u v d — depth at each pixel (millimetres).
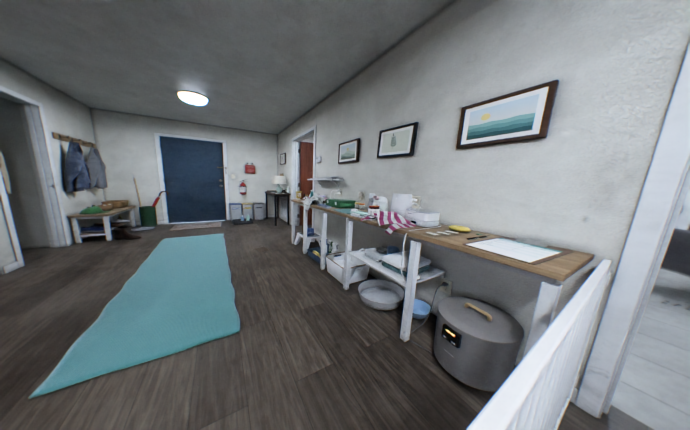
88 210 2554
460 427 704
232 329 1125
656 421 739
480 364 790
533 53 845
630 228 660
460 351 827
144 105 2837
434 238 890
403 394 809
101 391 789
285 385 832
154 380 837
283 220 4332
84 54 1683
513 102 894
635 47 641
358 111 1890
